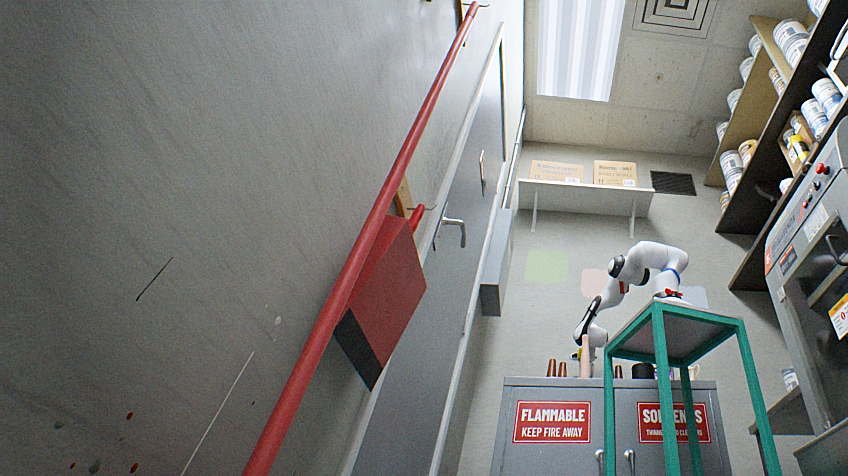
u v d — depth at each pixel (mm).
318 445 678
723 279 2869
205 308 432
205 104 410
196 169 406
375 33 747
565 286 2653
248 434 512
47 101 285
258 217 496
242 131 460
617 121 3470
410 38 909
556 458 1627
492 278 2053
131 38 336
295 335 590
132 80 340
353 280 604
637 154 3649
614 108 3381
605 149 3632
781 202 2246
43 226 289
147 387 376
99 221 324
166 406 396
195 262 415
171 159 380
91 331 325
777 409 1789
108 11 318
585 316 2185
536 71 3122
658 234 3061
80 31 301
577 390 1811
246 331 493
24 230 279
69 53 296
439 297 1343
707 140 3644
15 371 281
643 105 3370
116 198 335
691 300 2717
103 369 337
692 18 2882
